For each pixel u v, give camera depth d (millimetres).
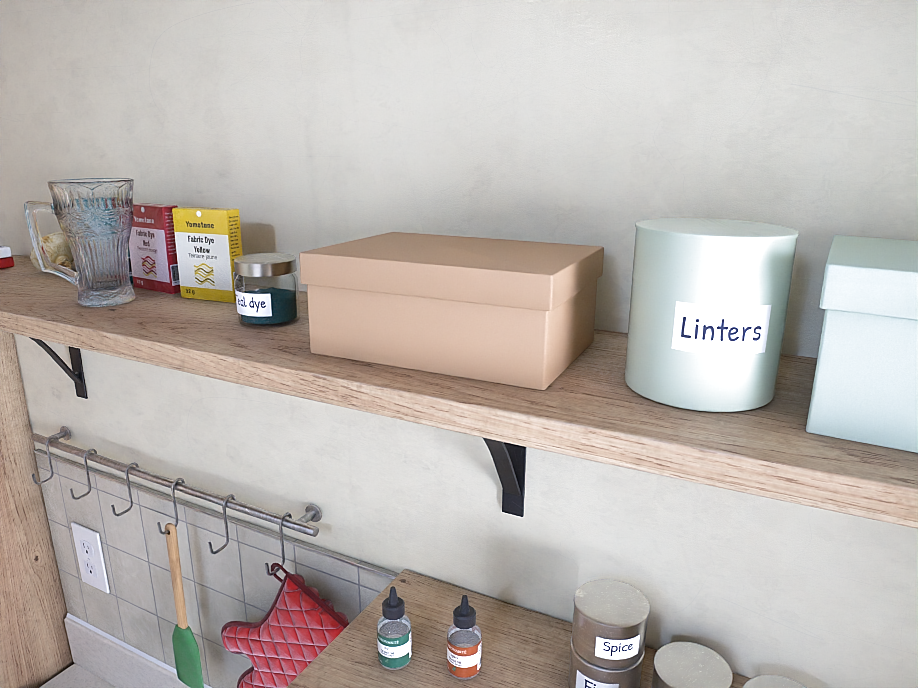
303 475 834
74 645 1191
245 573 921
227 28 717
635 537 648
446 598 739
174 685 1065
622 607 584
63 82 859
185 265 706
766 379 420
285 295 614
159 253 728
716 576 620
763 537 590
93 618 1153
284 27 684
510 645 669
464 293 458
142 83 794
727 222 452
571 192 592
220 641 991
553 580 703
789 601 593
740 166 525
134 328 599
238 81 728
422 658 651
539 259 485
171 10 747
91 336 597
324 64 674
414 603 730
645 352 435
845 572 565
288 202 738
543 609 719
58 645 1195
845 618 574
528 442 419
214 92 747
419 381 471
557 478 671
